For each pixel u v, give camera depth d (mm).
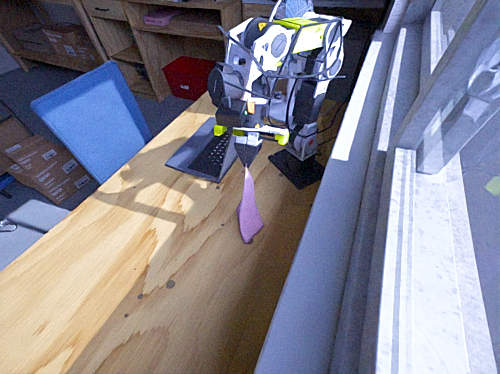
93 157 1059
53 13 3245
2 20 3041
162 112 2454
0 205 1726
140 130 1273
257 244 610
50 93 876
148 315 513
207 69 2609
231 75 404
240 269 570
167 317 509
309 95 572
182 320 503
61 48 2934
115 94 1090
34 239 1525
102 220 684
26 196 1772
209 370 446
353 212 291
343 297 227
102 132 1074
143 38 2168
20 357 480
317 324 215
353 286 207
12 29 3125
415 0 591
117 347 479
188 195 730
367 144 372
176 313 513
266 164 802
